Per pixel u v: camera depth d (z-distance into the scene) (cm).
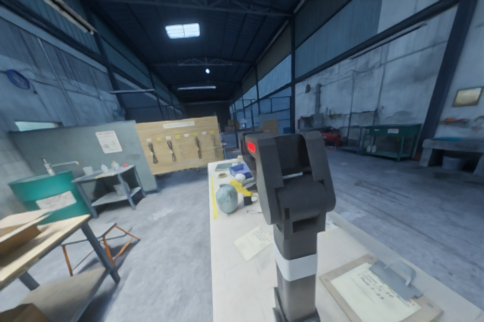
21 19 257.9
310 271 18.6
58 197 205.8
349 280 37.1
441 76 262.5
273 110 950.0
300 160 18.9
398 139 321.4
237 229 61.5
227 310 35.0
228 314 34.2
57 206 205.6
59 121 292.1
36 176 216.0
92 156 251.3
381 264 39.4
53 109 285.1
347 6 401.2
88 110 371.1
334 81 482.9
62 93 310.3
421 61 291.0
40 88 269.3
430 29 272.6
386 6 325.4
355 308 31.7
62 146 235.7
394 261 37.7
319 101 563.7
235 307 35.4
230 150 689.1
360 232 52.8
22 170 221.4
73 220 104.1
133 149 266.5
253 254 48.8
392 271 37.4
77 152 243.6
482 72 231.2
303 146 18.4
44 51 288.3
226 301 36.8
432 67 279.0
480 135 243.7
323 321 31.3
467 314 29.9
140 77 752.2
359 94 416.7
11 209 201.8
